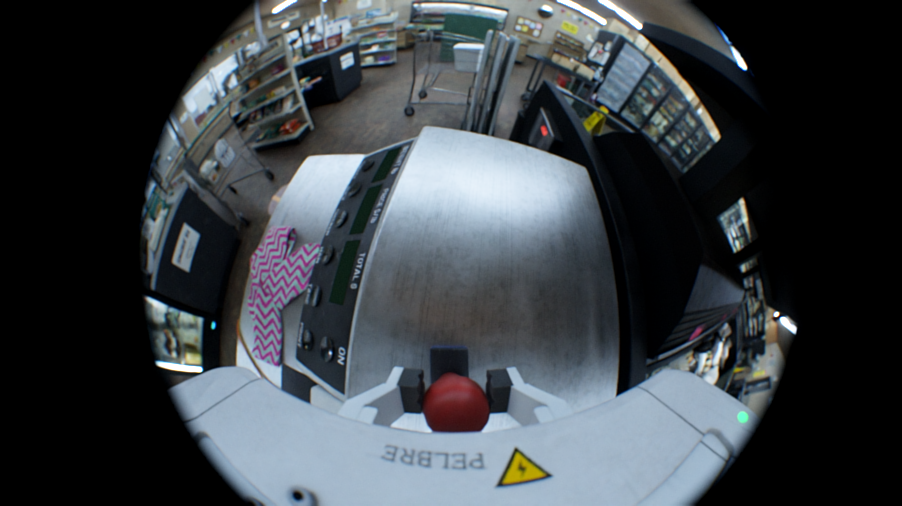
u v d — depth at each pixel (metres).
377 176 0.217
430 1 2.603
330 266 0.175
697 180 0.171
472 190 0.186
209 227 0.457
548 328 0.146
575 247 0.183
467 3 2.779
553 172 0.224
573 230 0.191
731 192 0.110
